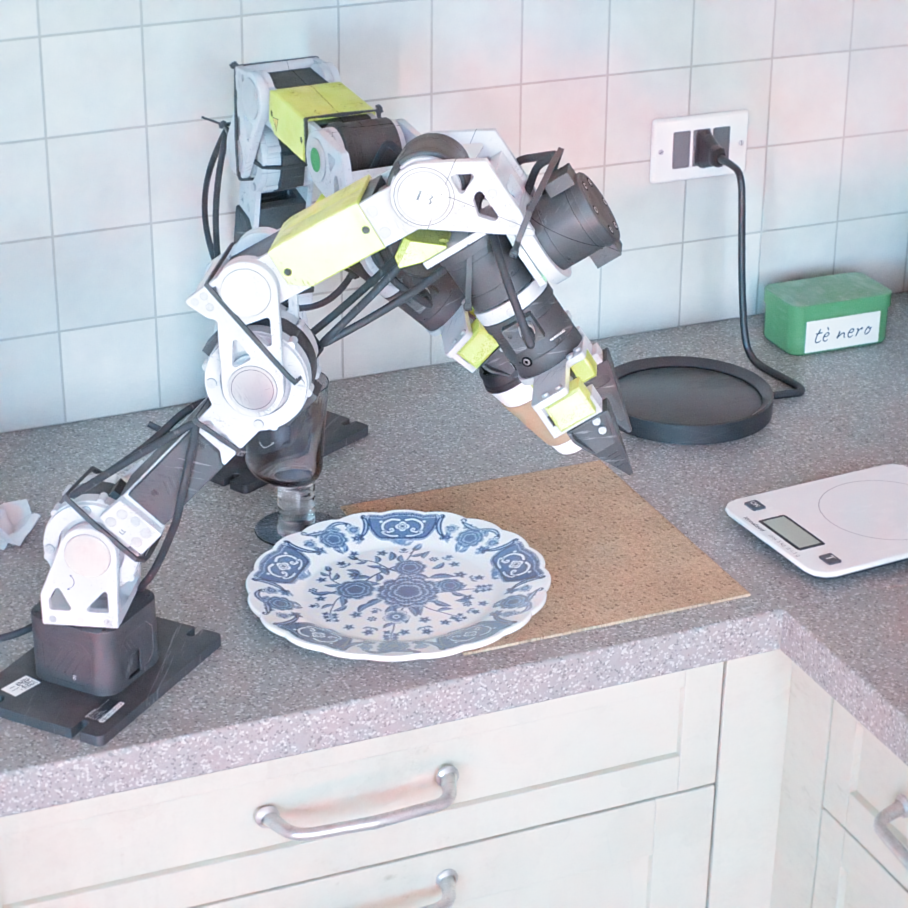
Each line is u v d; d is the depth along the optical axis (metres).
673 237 2.415
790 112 2.409
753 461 2.147
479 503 2.056
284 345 1.602
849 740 1.882
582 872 1.970
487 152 1.586
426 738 1.831
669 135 2.355
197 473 1.650
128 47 2.090
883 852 1.857
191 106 2.139
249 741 1.717
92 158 2.120
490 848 1.906
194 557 1.961
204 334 2.243
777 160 2.428
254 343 1.592
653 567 1.942
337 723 1.742
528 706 1.859
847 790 1.898
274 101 1.880
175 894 1.796
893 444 2.184
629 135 2.342
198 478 1.652
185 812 1.776
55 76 2.073
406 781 1.851
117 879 1.777
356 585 1.897
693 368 2.317
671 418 2.200
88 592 1.696
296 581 1.899
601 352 1.666
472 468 2.130
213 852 1.803
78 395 2.215
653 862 1.988
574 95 2.297
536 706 1.863
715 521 2.029
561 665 1.806
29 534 1.999
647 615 1.864
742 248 2.327
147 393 2.244
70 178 2.120
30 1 2.034
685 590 1.904
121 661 1.726
